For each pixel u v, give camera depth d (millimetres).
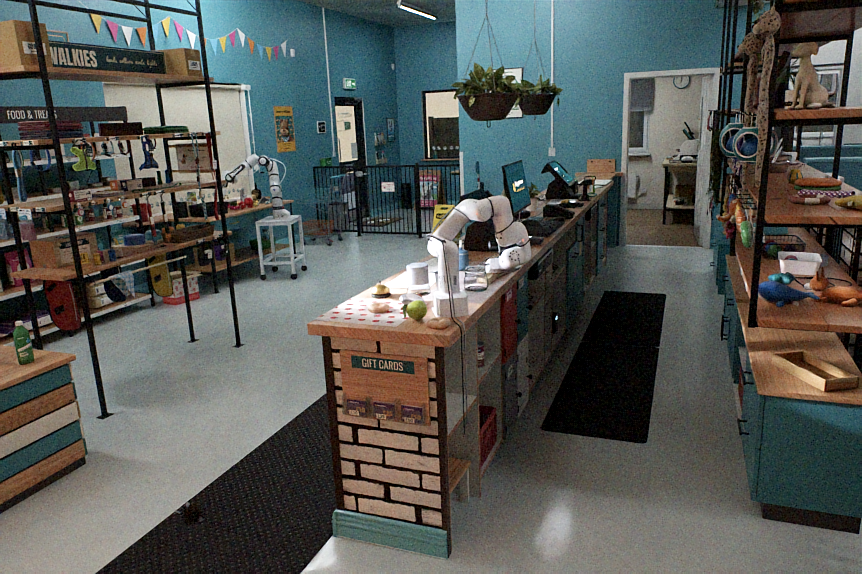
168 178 4826
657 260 7445
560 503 2882
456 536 2684
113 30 6315
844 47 6983
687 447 3313
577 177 7624
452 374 2843
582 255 5486
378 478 2590
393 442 2522
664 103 10866
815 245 3643
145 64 4391
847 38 3276
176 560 2603
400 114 12580
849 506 2578
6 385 2942
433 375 2384
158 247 4402
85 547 2713
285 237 9254
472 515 2822
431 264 3366
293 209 9406
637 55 7725
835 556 2473
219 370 4630
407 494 2557
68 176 5957
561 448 3355
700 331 5022
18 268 5230
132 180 4396
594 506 2849
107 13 4350
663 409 3743
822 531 2620
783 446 2613
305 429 3675
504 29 8199
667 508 2813
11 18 5385
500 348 3157
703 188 7935
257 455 3407
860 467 2528
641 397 3888
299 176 9508
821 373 2684
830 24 2837
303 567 2531
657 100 10893
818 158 4624
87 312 3793
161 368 4716
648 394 3930
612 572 2437
